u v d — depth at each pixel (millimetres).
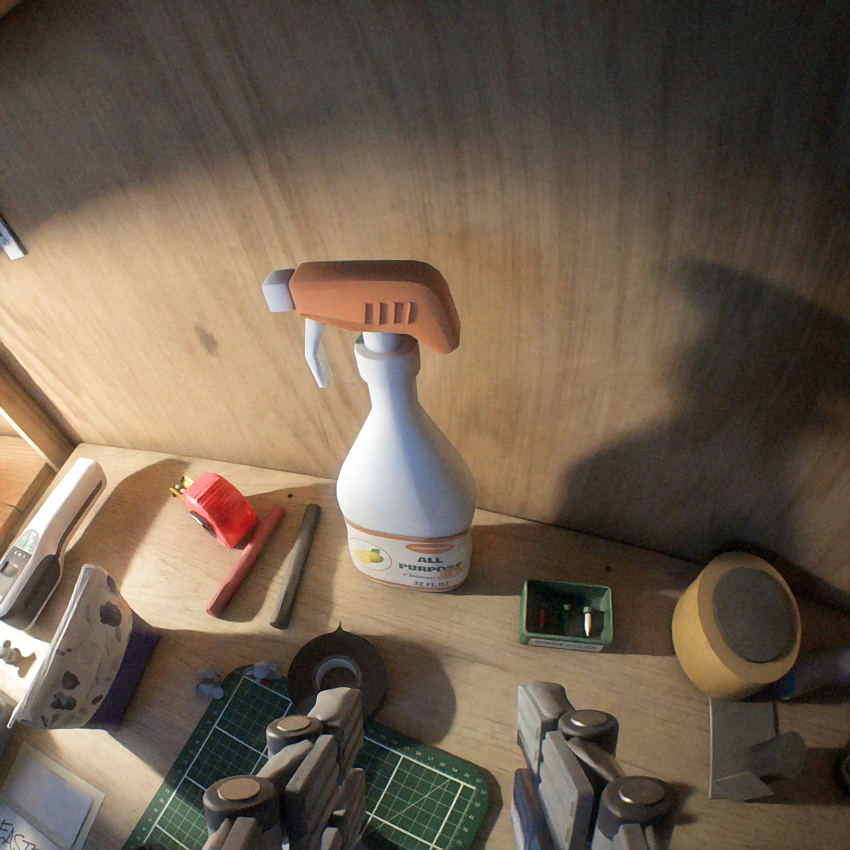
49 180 278
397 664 365
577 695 299
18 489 689
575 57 94
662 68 74
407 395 236
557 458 310
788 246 93
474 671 339
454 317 191
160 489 566
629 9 60
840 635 198
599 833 59
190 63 171
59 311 426
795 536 207
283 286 204
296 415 423
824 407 132
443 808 295
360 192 214
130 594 500
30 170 273
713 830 202
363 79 153
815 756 176
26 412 624
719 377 178
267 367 383
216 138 214
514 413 299
